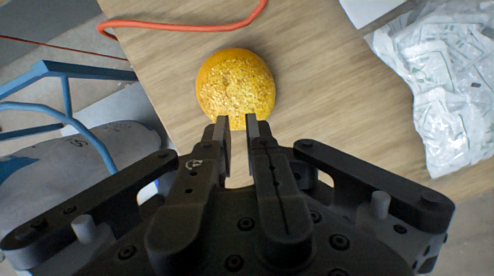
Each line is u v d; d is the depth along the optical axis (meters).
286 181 0.077
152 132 0.977
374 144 0.254
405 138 0.252
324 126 0.253
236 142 0.258
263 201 0.065
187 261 0.055
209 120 0.255
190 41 0.241
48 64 0.496
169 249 0.053
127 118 1.061
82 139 0.681
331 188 0.111
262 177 0.079
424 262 0.075
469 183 0.259
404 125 0.250
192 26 0.226
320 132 0.254
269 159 0.089
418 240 0.069
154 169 0.097
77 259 0.070
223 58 0.216
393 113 0.248
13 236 0.069
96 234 0.077
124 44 0.243
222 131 0.128
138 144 0.842
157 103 0.253
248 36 0.239
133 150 0.793
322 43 0.238
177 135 0.259
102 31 0.263
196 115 0.254
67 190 0.537
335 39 0.237
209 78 0.215
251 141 0.114
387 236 0.071
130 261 0.061
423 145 0.253
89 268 0.060
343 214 0.094
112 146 0.716
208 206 0.072
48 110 0.557
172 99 0.252
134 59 0.246
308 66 0.242
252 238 0.065
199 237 0.058
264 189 0.074
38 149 0.574
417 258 0.066
